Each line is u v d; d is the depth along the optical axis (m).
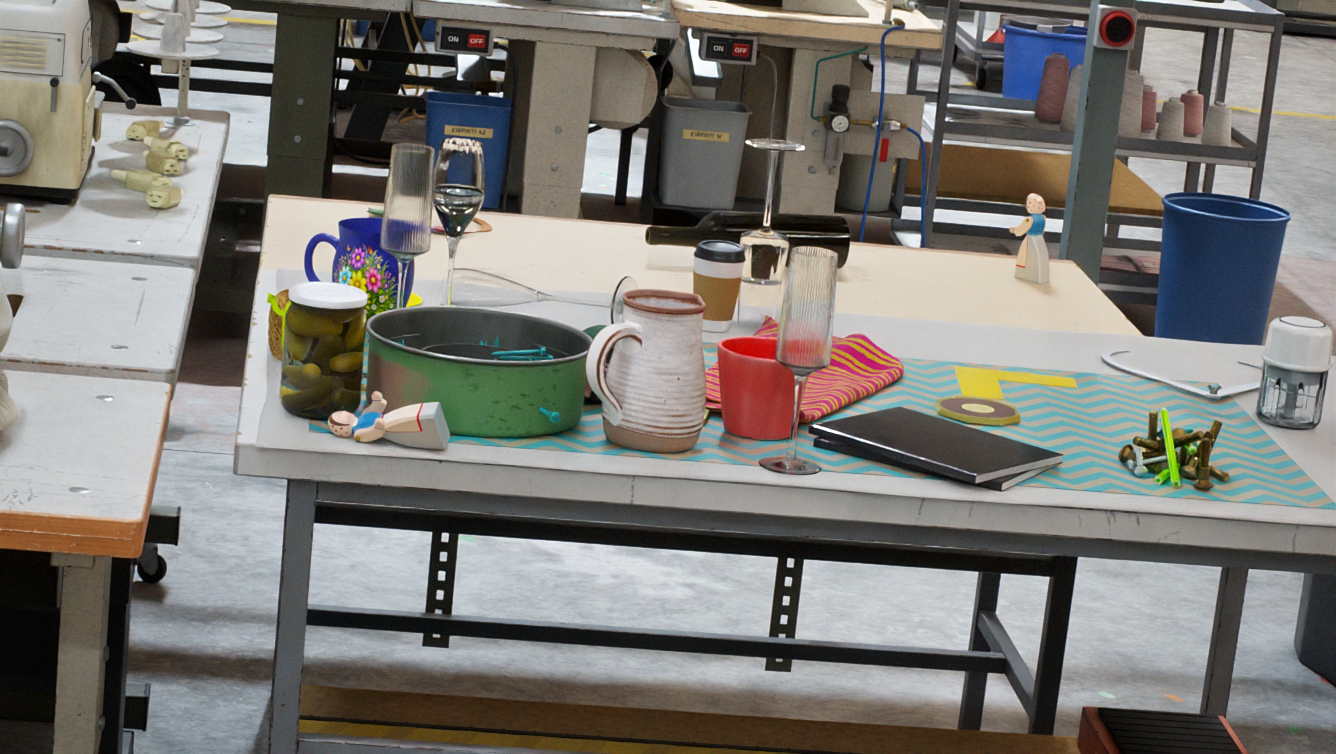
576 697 5.237
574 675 5.338
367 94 8.318
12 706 4.664
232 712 5.014
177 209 4.776
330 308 3.616
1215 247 7.669
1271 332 4.055
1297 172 10.882
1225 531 3.648
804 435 3.801
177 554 5.740
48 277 4.286
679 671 5.408
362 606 5.569
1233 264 7.675
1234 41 14.041
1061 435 3.918
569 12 6.982
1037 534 3.633
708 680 5.379
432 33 11.717
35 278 4.273
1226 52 8.356
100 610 3.594
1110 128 7.368
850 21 7.274
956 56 12.461
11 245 4.068
